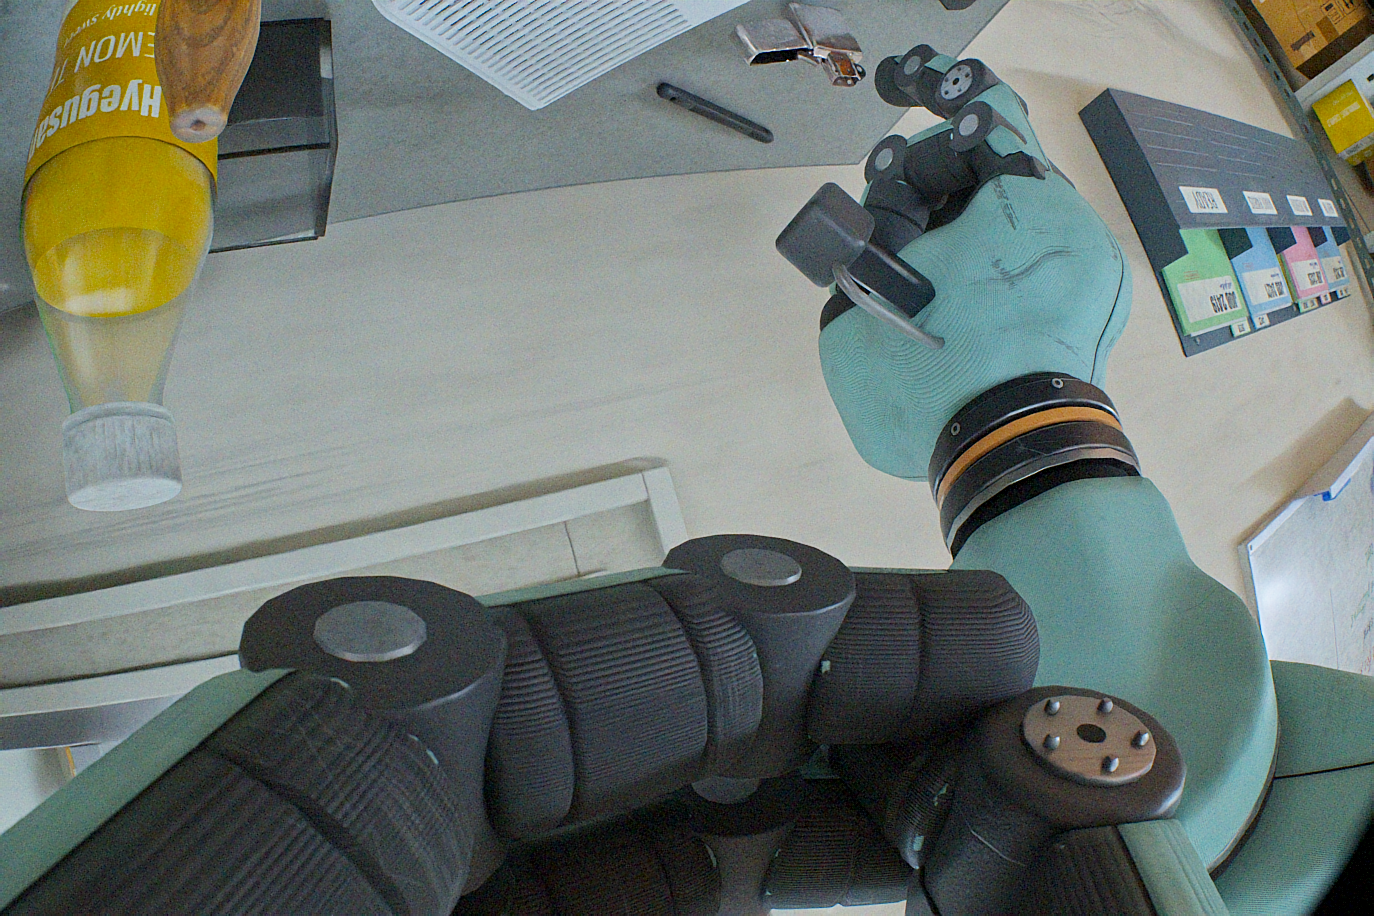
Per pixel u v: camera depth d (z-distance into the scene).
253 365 0.457
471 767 0.053
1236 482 0.705
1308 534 0.726
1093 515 0.141
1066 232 0.180
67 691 0.345
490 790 0.055
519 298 0.521
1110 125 0.746
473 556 0.454
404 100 0.360
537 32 0.301
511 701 0.056
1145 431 0.667
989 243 0.194
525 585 0.458
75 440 0.141
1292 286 0.878
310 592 0.062
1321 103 1.077
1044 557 0.144
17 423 0.392
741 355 0.554
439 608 0.063
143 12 0.160
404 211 0.515
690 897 0.073
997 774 0.061
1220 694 0.100
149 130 0.154
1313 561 0.718
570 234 0.545
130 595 0.375
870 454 0.234
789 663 0.071
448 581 0.446
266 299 0.471
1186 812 0.086
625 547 0.481
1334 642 0.705
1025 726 0.066
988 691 0.072
